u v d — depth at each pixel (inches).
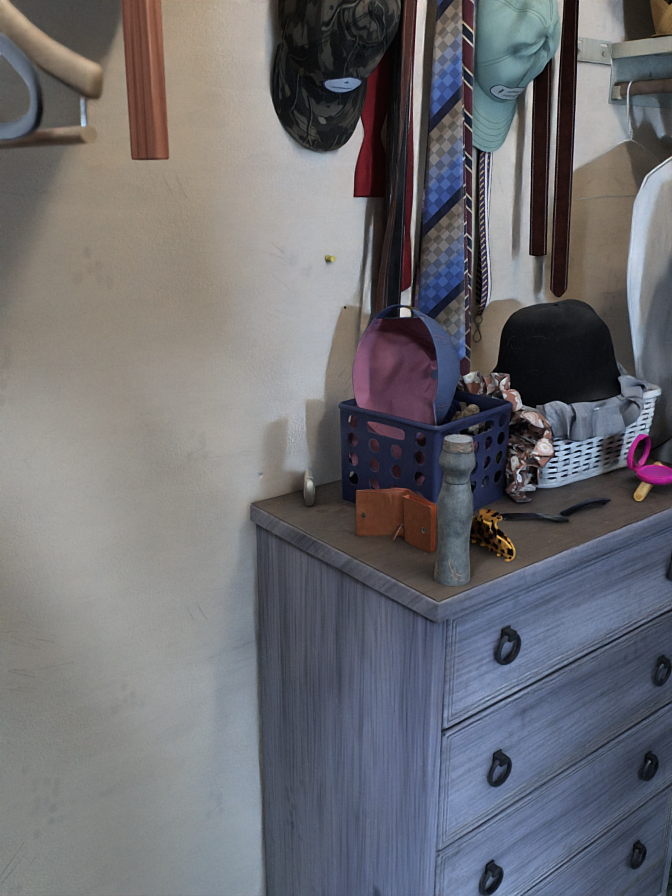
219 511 50.67
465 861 46.72
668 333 58.73
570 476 53.97
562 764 50.60
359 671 45.67
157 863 54.21
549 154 60.99
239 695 55.09
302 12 43.43
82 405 43.81
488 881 48.70
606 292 69.07
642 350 58.57
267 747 55.53
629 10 62.61
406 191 51.85
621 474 55.92
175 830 54.48
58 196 40.57
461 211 53.19
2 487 42.25
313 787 51.82
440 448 45.82
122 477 46.19
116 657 48.68
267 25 45.12
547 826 51.38
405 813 44.78
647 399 56.14
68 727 47.83
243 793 57.39
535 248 58.84
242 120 45.54
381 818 46.64
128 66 30.03
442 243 54.12
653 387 57.69
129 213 42.92
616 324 70.97
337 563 44.85
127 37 29.70
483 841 47.36
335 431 54.78
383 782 45.84
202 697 53.25
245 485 51.40
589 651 49.29
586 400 52.83
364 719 46.15
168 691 51.52
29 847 48.12
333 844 51.21
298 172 48.46
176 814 54.21
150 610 49.34
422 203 53.91
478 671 43.25
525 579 42.91
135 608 48.68
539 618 45.52
